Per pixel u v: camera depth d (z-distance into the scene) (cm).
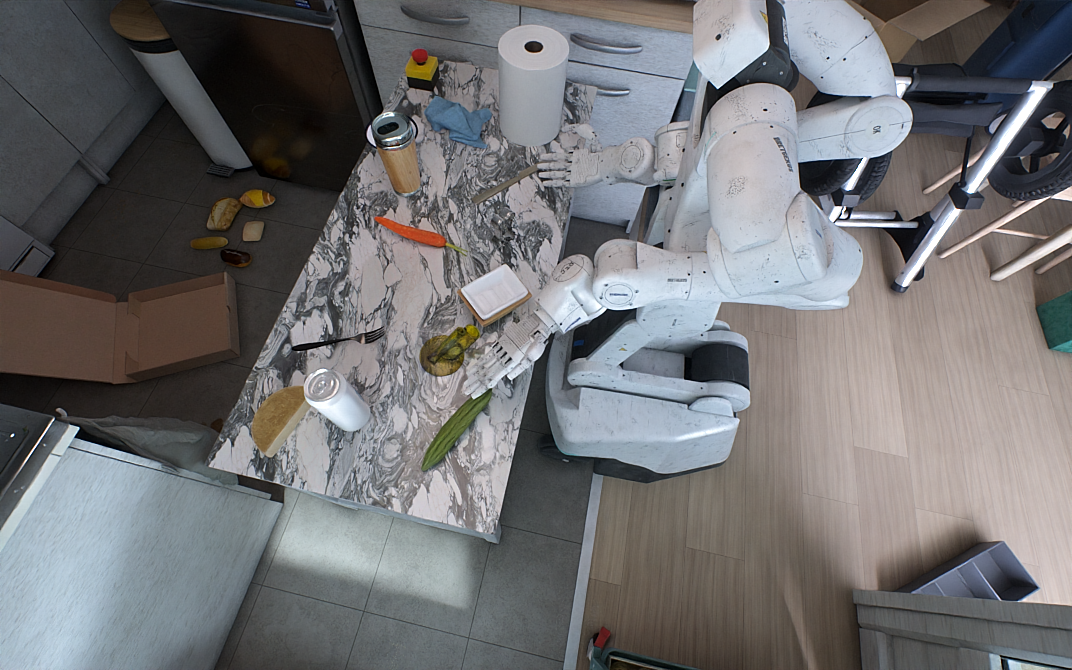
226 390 170.4
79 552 85.1
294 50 145.3
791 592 148.0
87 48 188.6
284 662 136.3
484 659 138.1
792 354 183.4
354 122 166.0
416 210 109.0
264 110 170.1
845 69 68.7
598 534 153.6
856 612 146.2
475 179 113.5
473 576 147.3
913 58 264.3
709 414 132.5
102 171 206.1
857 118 71.6
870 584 149.7
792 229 47.4
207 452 113.9
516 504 156.7
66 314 165.6
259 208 205.8
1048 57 204.9
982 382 180.8
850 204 163.4
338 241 104.6
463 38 142.2
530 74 101.1
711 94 64.8
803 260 47.7
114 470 88.8
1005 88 142.6
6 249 174.2
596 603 145.1
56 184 187.8
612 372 128.4
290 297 98.2
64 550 82.2
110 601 94.2
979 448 169.7
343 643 138.7
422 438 86.5
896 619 130.3
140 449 96.6
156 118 226.9
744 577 149.5
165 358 174.6
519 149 118.2
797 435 169.7
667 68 137.0
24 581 76.5
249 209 205.4
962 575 150.6
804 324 189.3
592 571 148.9
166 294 184.5
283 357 92.5
